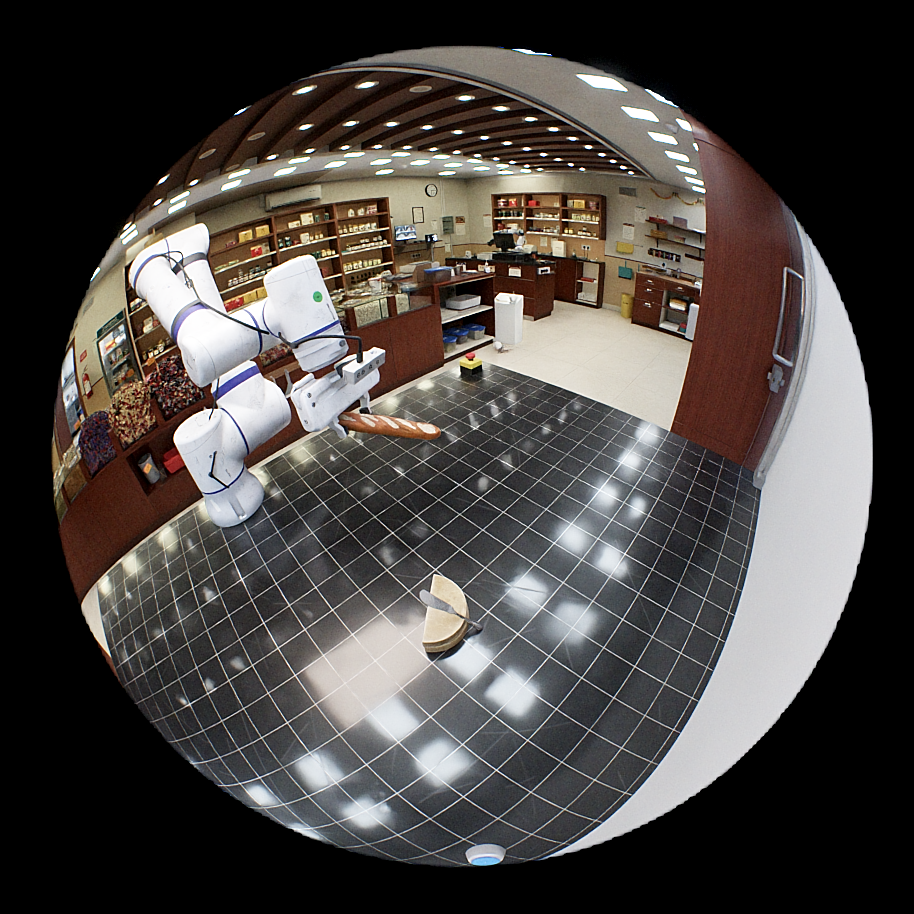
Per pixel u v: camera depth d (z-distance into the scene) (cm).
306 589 66.1
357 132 188.5
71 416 359.7
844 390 25.5
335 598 64.6
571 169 385.0
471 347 389.1
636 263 483.9
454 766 38.1
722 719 25.4
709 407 153.5
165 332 310.8
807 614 20.5
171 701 36.7
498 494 86.8
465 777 36.3
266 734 39.0
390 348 304.7
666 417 271.4
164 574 65.1
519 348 402.7
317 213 432.5
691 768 20.4
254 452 242.5
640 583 62.7
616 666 49.6
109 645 37.9
